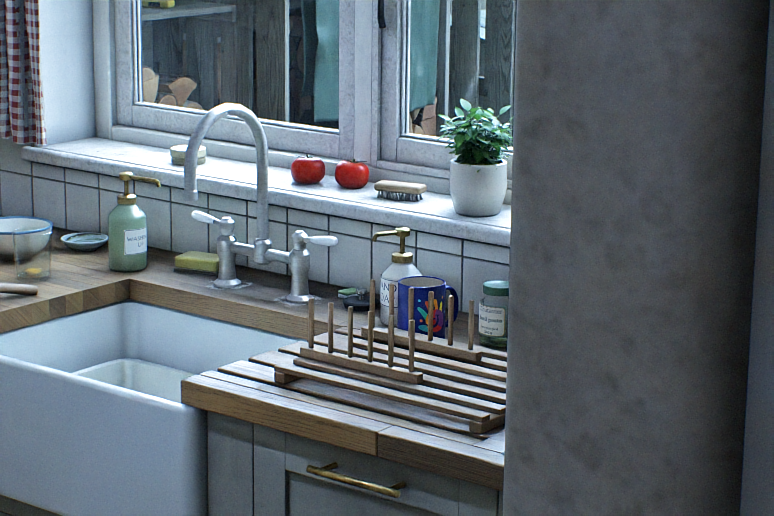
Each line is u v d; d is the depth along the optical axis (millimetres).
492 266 3288
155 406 2968
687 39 340
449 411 2730
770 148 347
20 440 3191
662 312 353
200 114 3940
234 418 2913
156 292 3535
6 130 3913
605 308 361
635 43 347
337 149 3715
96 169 3846
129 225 3598
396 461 2696
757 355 356
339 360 2930
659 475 360
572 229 362
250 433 2897
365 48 3607
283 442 2857
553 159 362
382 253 3438
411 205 3436
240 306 3405
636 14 345
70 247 3819
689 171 345
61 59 4004
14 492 3226
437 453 2646
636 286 356
